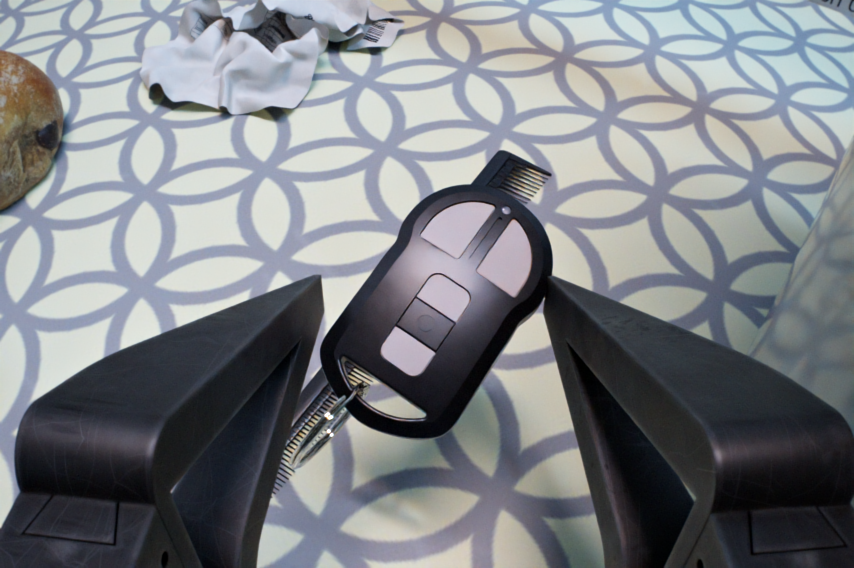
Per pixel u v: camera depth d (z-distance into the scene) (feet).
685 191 0.941
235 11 1.103
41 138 0.934
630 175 0.959
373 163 0.967
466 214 0.477
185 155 0.982
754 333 0.789
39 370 0.750
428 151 0.984
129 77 1.118
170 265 0.850
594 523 0.649
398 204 0.916
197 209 0.912
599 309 0.388
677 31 1.221
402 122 1.026
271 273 0.842
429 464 0.689
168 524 0.250
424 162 0.969
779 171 0.975
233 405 0.317
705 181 0.955
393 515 0.655
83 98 1.084
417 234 0.470
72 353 0.765
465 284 0.459
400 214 0.905
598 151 0.990
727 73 1.137
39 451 0.237
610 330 0.351
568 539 0.639
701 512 0.242
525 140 1.002
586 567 0.622
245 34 1.066
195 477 0.362
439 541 0.639
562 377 0.441
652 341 0.332
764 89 1.112
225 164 0.968
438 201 0.479
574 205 0.918
